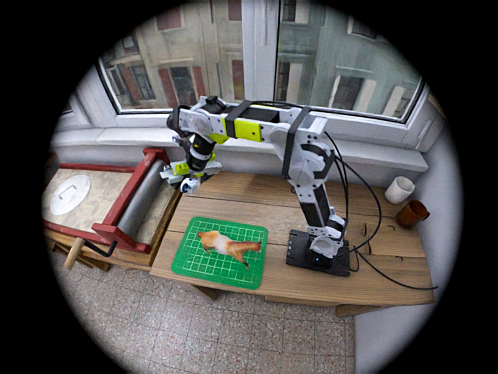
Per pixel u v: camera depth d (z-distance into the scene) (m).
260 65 0.521
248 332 1.096
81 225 0.695
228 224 0.683
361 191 0.776
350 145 0.693
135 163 0.907
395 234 0.653
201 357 1.009
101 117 0.754
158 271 0.585
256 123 0.321
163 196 0.780
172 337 1.069
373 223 0.683
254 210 0.723
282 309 1.174
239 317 1.148
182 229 0.676
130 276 1.290
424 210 0.611
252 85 0.594
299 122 0.300
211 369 0.971
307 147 0.343
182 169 0.487
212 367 0.978
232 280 0.567
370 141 0.694
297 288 0.555
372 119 0.629
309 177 0.342
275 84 0.594
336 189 0.783
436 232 0.599
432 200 0.637
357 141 0.705
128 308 1.159
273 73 0.536
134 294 1.216
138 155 0.856
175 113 0.428
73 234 0.653
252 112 0.354
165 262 0.603
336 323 1.111
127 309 1.154
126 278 1.280
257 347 1.046
